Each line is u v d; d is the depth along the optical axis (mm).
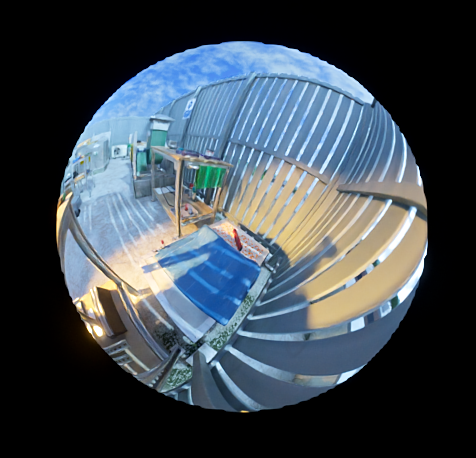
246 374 124
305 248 633
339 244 300
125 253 607
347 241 261
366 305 78
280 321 288
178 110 1238
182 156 540
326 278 259
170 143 1217
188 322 326
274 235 1135
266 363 139
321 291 238
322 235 500
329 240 393
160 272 444
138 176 1110
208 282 518
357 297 111
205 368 173
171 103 1232
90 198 595
